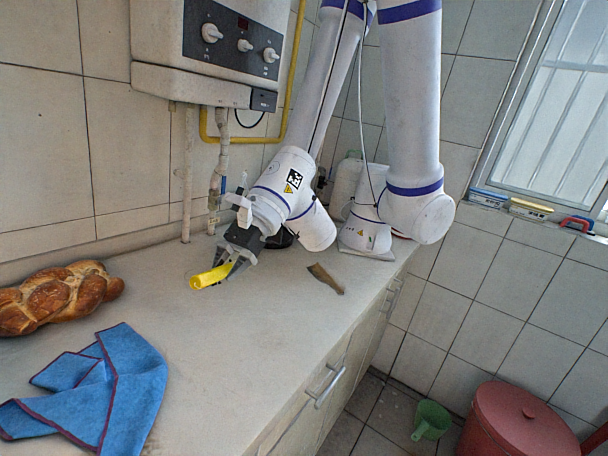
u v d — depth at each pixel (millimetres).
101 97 661
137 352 537
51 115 601
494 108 1153
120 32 647
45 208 649
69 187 672
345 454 1256
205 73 683
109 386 460
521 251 1220
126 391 455
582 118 1139
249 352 592
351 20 700
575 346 1204
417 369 1583
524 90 1200
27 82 555
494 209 1252
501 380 1380
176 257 852
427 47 654
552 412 1208
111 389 457
